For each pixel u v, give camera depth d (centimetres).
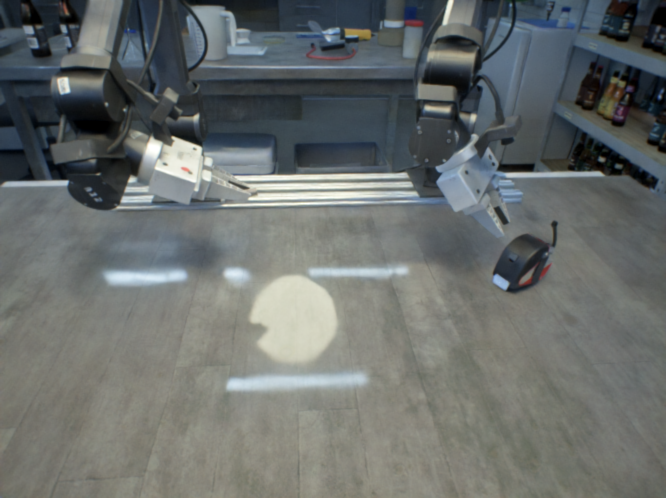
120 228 80.8
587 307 64.9
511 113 283.6
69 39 149.6
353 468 44.3
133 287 67.0
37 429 47.3
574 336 60.0
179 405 50.1
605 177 102.3
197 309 63.2
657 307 65.1
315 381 53.1
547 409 50.4
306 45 175.7
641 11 248.0
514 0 71.3
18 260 72.2
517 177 101.5
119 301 64.4
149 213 85.4
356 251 75.9
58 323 60.5
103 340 58.0
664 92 220.4
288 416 49.1
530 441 47.1
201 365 54.9
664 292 68.0
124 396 50.9
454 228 82.6
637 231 82.8
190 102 78.0
